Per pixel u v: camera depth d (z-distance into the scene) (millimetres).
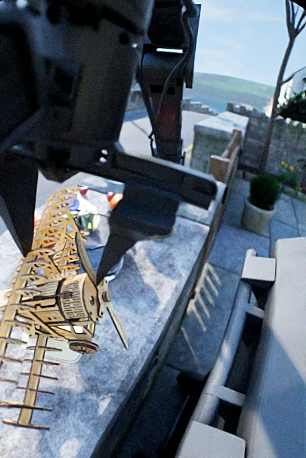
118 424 437
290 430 141
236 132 1382
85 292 147
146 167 111
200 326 1312
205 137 1683
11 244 410
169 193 107
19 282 144
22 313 163
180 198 107
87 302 146
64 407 202
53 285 158
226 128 1663
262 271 336
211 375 231
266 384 184
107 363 257
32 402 126
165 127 383
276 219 2391
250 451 141
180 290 369
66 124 79
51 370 237
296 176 3226
